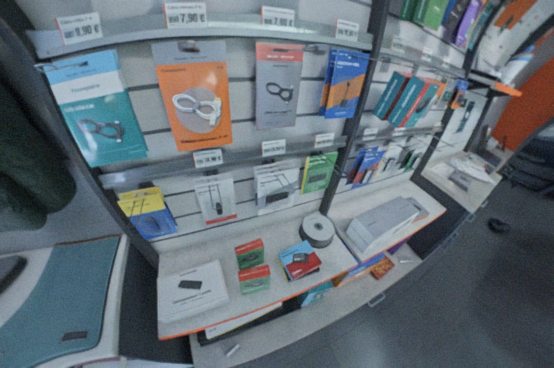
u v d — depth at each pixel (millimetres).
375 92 499
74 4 182
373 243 584
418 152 681
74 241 451
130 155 299
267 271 448
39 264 367
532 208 1776
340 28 330
